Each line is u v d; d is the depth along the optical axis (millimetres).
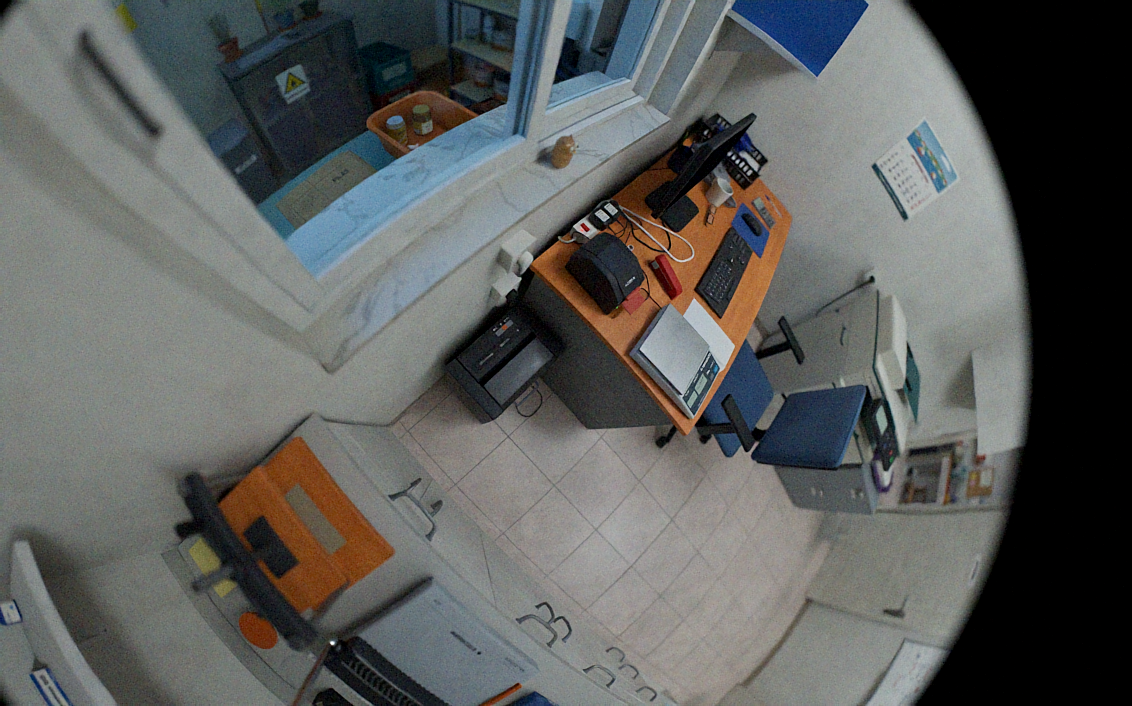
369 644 471
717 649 1125
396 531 577
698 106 869
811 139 637
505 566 1055
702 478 1429
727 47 432
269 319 417
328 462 607
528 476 1452
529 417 1515
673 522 1377
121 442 240
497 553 1145
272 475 565
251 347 348
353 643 439
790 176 864
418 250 579
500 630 525
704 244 906
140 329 194
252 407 448
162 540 477
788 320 1359
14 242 54
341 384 666
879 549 683
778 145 817
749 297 863
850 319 810
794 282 1190
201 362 290
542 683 484
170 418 299
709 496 1400
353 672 400
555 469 1458
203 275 270
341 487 596
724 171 967
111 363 182
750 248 901
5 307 62
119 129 113
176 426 318
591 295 837
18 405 93
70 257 102
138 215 179
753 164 953
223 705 282
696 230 918
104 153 111
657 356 753
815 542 1244
